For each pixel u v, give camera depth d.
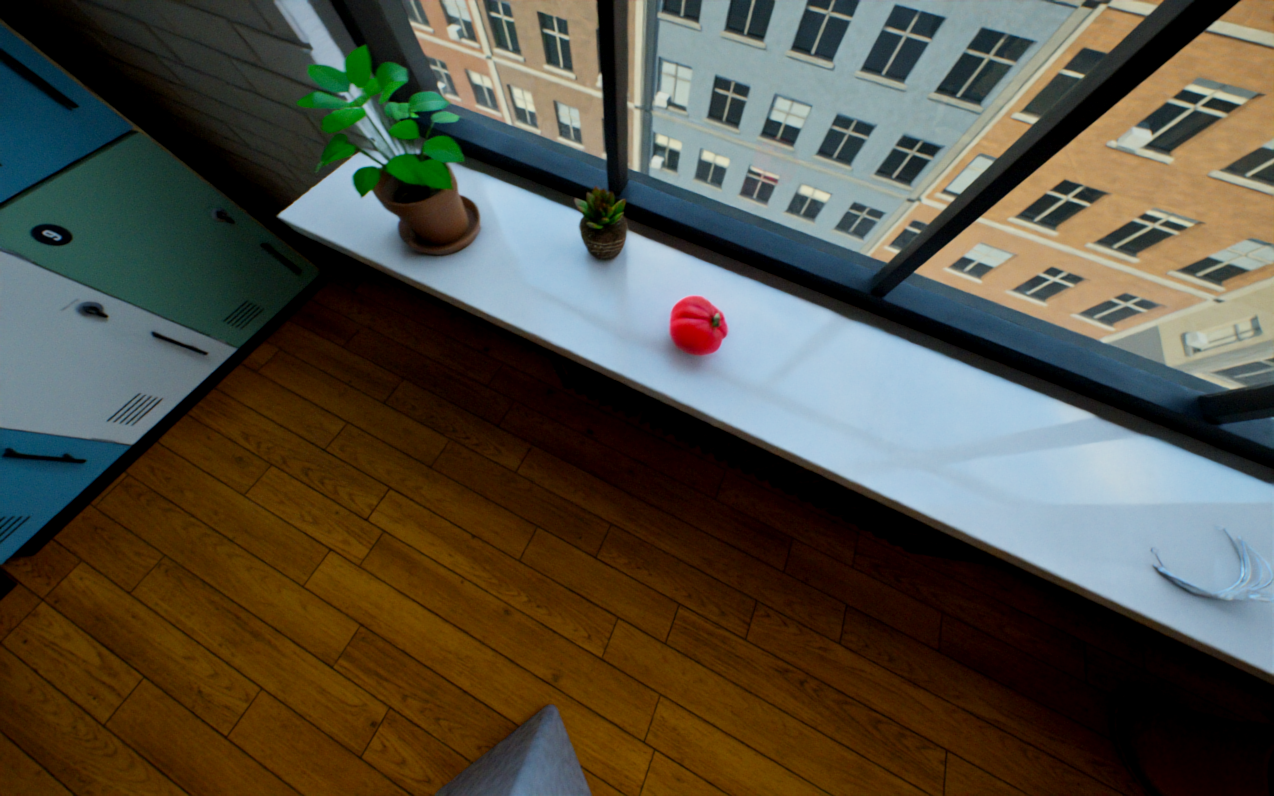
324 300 1.463
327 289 1.486
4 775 0.868
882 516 0.813
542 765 0.761
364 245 0.607
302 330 1.402
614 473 1.230
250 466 1.186
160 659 0.971
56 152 0.793
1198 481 0.502
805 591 1.109
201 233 1.055
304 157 0.875
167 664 0.967
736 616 1.073
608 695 0.983
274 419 1.253
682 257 0.628
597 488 1.207
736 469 1.255
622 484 1.216
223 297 1.162
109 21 0.730
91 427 1.014
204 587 1.043
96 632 0.989
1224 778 0.798
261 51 0.599
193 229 1.036
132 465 1.170
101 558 1.060
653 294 0.592
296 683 0.963
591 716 0.963
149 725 0.916
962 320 0.557
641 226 0.654
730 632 1.056
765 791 0.918
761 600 1.093
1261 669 0.413
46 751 0.888
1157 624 0.435
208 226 1.062
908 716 0.994
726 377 0.535
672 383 0.527
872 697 1.008
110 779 0.873
